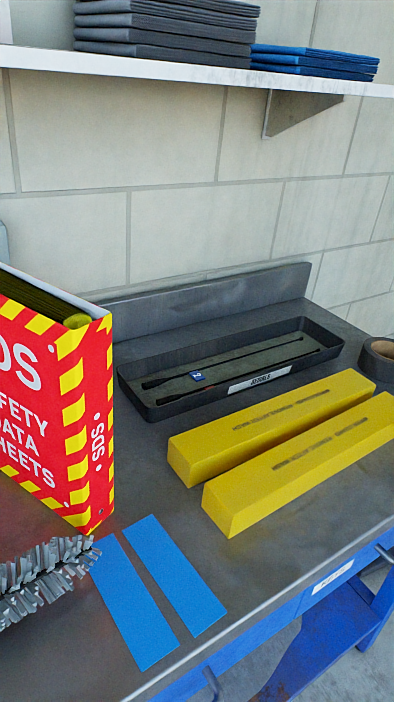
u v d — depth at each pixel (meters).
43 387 0.493
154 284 1.001
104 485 0.574
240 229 1.062
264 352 1.000
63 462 0.538
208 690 1.047
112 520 0.610
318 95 0.831
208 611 0.519
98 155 0.794
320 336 1.056
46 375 0.480
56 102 0.717
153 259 0.967
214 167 0.938
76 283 0.894
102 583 0.535
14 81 0.672
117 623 0.499
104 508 0.596
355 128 1.107
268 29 0.854
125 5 0.523
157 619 0.506
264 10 0.832
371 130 1.141
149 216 0.910
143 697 0.460
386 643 1.367
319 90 0.704
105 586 0.532
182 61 0.587
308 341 1.058
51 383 0.480
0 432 0.608
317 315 1.187
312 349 1.029
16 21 0.638
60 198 0.794
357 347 1.064
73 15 0.672
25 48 0.469
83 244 0.861
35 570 0.472
